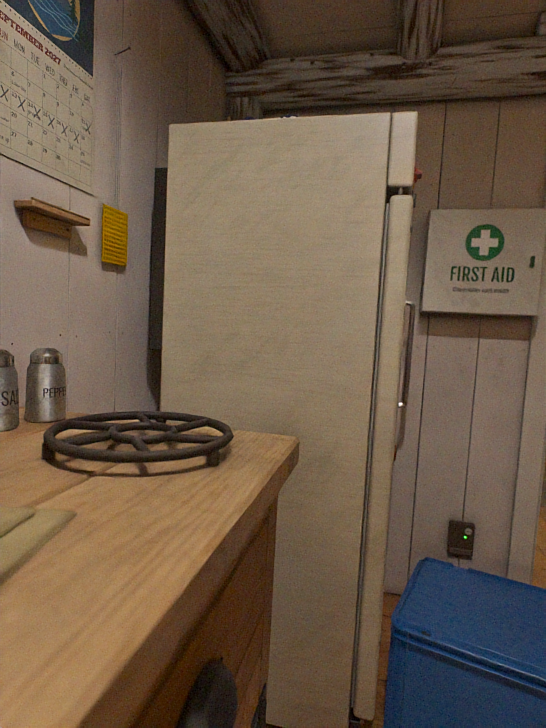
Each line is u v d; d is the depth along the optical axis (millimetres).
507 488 1707
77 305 989
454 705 1089
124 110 1106
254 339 1096
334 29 1631
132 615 205
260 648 524
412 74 1564
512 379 1676
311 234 1047
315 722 1129
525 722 1018
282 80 1665
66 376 970
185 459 438
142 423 488
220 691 325
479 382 1703
